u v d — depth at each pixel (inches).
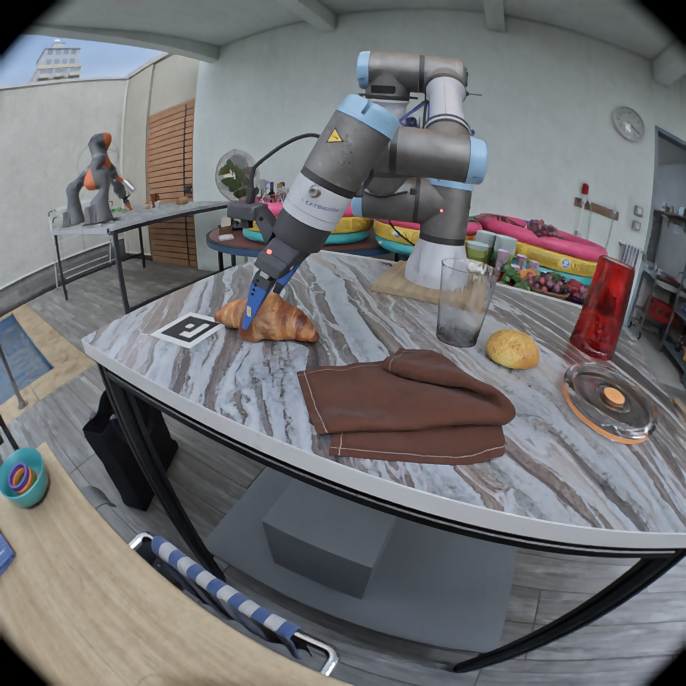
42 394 57.95
